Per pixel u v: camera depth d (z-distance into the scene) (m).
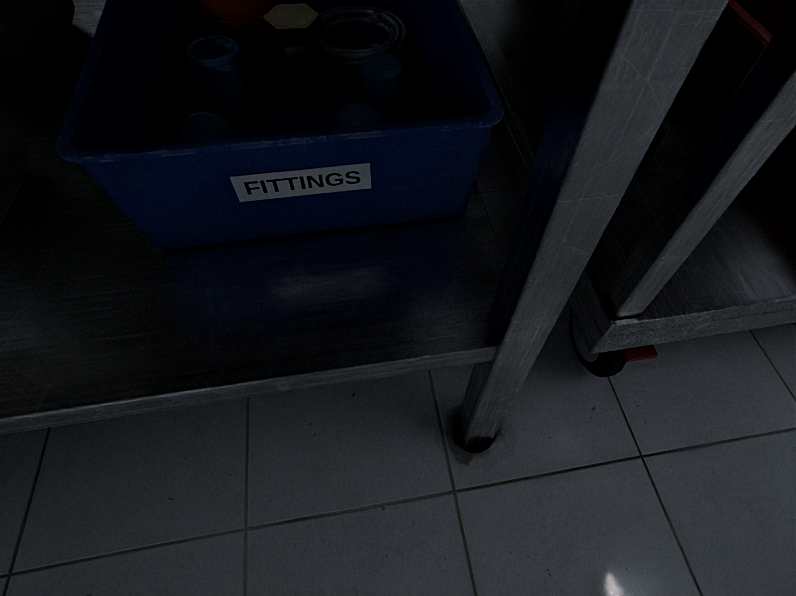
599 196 0.200
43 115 0.438
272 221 0.345
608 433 0.516
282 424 0.511
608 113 0.164
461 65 0.353
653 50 0.147
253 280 0.343
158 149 0.270
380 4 0.553
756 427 0.525
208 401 0.310
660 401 0.538
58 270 0.343
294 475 0.482
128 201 0.303
